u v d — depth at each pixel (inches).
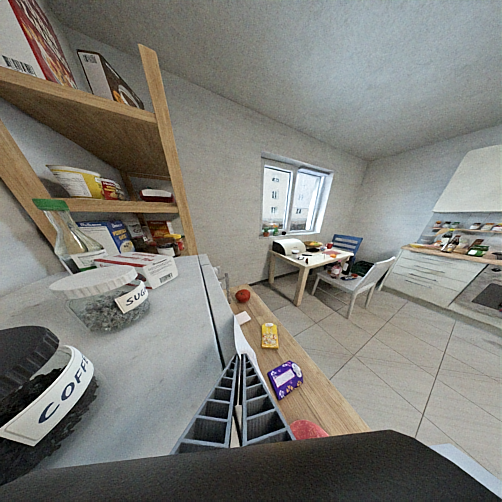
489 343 40.91
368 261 88.55
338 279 53.60
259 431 2.00
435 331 44.92
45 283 10.16
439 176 58.06
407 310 54.78
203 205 44.56
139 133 16.19
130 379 4.38
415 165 63.35
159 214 39.69
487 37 23.53
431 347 39.42
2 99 12.07
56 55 12.51
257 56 26.80
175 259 15.81
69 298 4.83
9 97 11.30
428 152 59.41
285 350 12.91
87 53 15.21
